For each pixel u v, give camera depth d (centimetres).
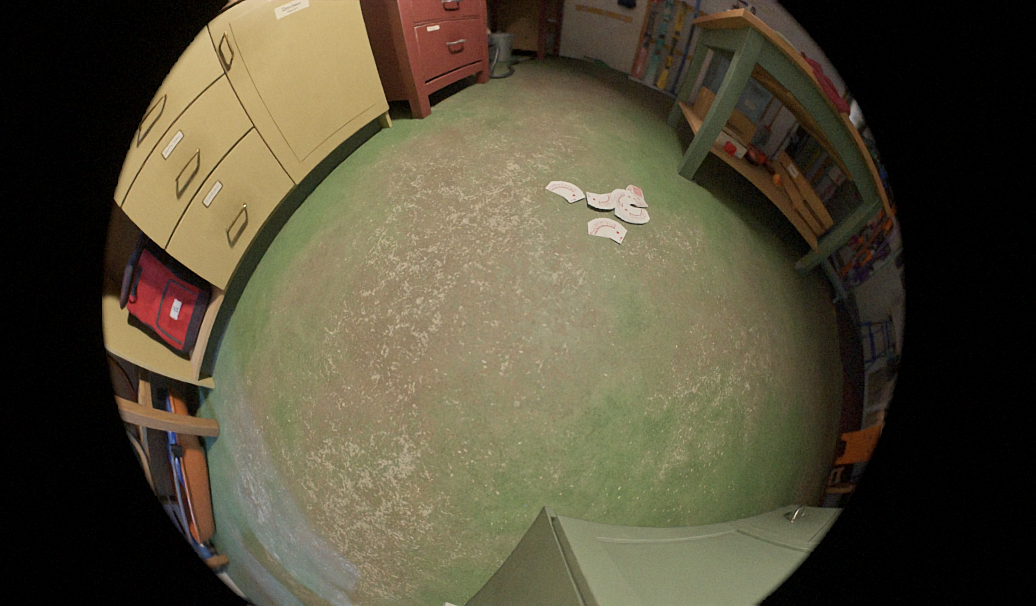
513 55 152.6
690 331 43.4
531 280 48.7
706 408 35.8
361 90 53.7
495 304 46.7
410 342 43.6
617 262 50.5
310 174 60.9
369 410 37.8
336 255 52.4
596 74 127.5
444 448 35.6
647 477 31.4
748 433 30.7
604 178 62.7
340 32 27.0
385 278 49.3
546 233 53.5
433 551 25.4
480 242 52.6
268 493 23.6
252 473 24.8
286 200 55.9
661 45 90.1
